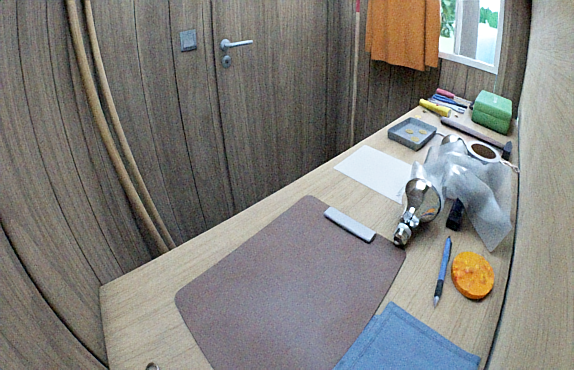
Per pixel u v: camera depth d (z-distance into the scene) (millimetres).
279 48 1297
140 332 213
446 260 316
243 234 388
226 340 232
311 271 327
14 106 107
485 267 286
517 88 836
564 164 157
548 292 106
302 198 466
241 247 360
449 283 291
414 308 268
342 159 593
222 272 317
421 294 285
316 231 394
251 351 225
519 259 225
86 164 386
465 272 290
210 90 1073
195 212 1178
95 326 178
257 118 1328
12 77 101
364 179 520
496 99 819
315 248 364
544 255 145
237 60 1139
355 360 216
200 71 1009
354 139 1754
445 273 307
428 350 212
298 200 466
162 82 891
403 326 247
